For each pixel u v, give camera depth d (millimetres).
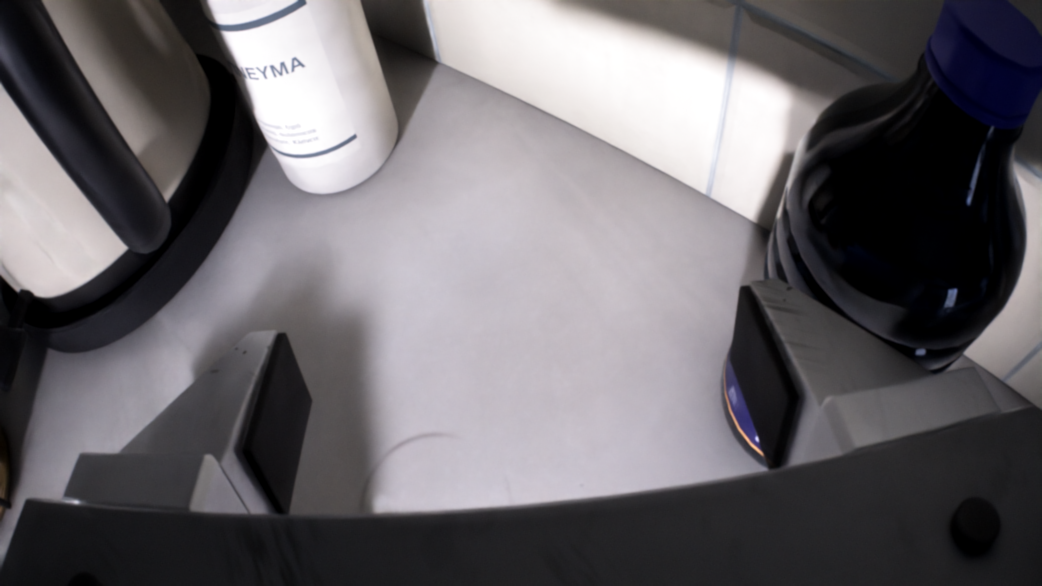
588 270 260
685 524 60
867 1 156
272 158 305
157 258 264
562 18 246
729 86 218
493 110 306
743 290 115
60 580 54
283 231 282
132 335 262
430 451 229
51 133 143
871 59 170
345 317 258
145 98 229
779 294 111
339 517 63
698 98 233
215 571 57
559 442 227
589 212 273
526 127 299
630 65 243
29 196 195
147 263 262
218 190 273
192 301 268
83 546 58
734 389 201
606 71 254
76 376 253
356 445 231
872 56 169
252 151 309
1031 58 80
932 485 58
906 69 163
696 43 213
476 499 219
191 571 57
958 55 87
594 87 266
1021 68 79
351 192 289
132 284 255
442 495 221
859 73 177
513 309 254
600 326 248
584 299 254
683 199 273
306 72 228
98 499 75
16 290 240
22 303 228
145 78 227
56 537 58
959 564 51
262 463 97
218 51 358
